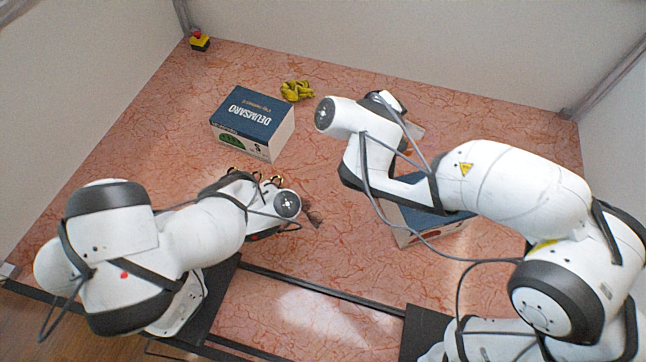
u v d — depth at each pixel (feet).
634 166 3.642
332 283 3.619
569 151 4.638
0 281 5.164
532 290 1.352
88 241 1.422
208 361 5.426
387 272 3.698
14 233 3.672
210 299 3.414
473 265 1.896
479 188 1.549
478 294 3.606
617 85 4.256
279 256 3.754
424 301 3.552
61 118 3.863
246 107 4.232
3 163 3.376
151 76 5.128
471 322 2.207
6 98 3.250
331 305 3.502
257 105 4.255
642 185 3.472
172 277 1.626
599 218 1.419
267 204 2.700
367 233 3.927
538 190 1.388
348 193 4.193
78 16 3.747
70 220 1.472
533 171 1.428
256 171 4.299
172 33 5.342
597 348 1.444
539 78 4.641
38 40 3.400
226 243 1.803
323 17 4.796
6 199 3.495
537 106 5.015
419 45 4.737
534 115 4.963
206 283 3.494
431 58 4.852
